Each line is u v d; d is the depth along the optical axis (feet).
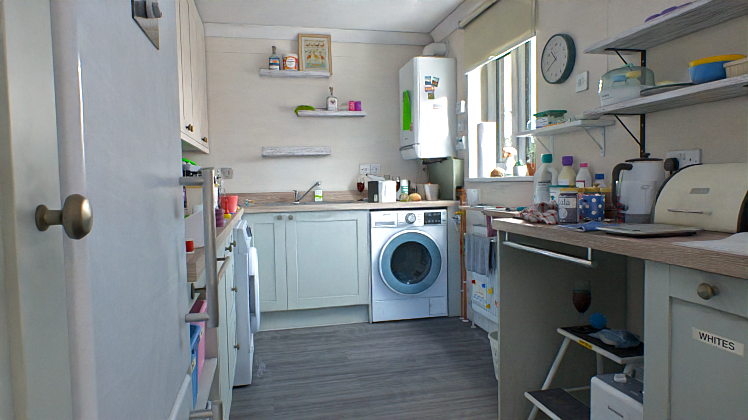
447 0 11.255
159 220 2.363
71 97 1.360
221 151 12.898
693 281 3.503
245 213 11.205
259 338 11.027
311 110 12.989
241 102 12.947
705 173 4.868
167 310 2.483
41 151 1.185
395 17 12.354
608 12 7.055
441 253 12.113
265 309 11.411
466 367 9.081
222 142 12.892
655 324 3.859
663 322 3.780
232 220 7.193
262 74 12.709
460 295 12.483
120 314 1.689
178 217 2.886
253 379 8.723
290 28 12.938
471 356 9.640
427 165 14.141
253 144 13.069
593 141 7.463
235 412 7.476
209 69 12.731
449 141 12.620
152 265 2.187
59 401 1.240
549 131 7.836
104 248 1.544
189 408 3.056
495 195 10.680
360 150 13.716
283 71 12.779
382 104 13.789
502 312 6.455
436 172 13.425
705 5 4.763
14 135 1.058
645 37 5.822
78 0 1.389
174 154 2.822
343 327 11.732
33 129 1.147
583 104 7.667
